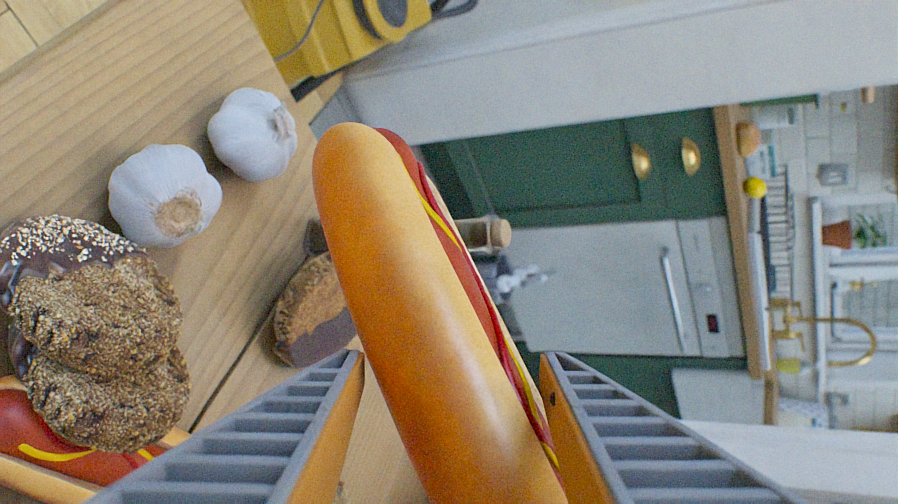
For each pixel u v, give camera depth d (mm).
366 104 1817
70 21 1128
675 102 1522
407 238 159
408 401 150
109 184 306
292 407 130
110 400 268
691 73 1463
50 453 264
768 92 1435
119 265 294
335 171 170
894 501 564
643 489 95
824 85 1385
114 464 287
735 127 1732
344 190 167
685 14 1388
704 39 1404
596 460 105
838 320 2620
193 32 372
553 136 1892
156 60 350
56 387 254
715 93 1476
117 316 272
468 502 140
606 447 111
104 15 327
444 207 197
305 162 451
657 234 2001
